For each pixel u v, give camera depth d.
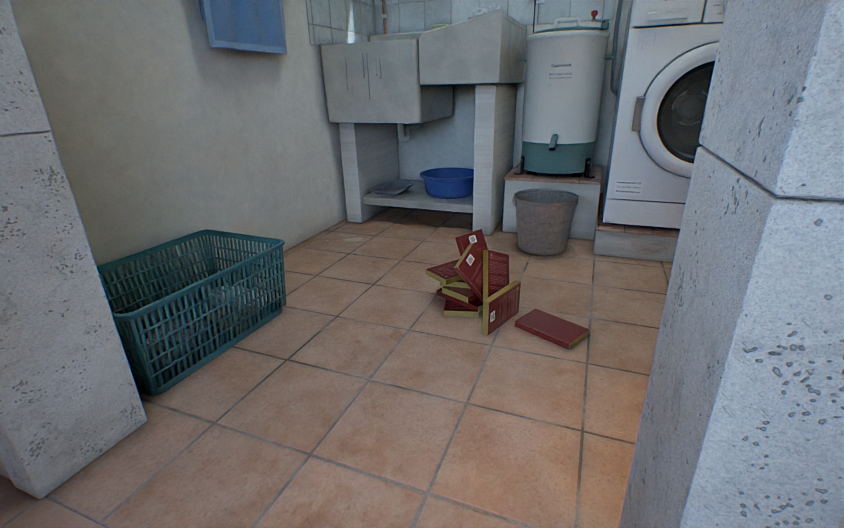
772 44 0.242
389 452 0.857
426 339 1.237
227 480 0.805
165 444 0.891
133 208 1.279
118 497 0.776
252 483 0.797
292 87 1.867
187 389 1.054
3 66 0.657
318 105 2.052
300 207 2.015
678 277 0.404
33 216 0.715
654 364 0.468
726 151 0.303
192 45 1.397
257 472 0.820
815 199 0.214
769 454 0.261
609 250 1.784
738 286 0.248
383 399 1.003
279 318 1.371
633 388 1.018
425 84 1.857
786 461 0.259
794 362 0.238
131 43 1.219
